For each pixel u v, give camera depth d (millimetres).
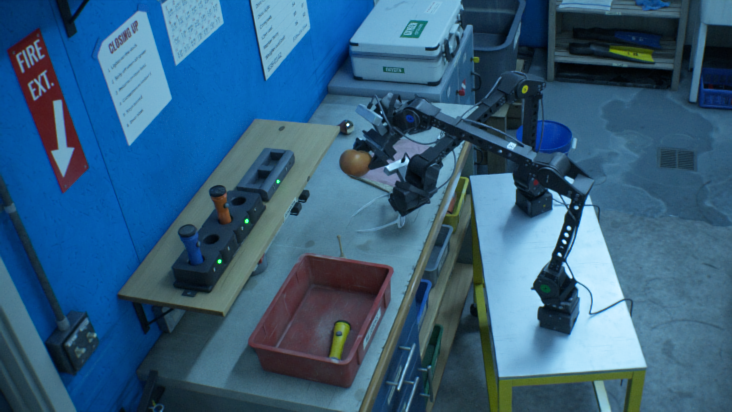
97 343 1827
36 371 1683
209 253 1981
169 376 2056
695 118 4514
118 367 2004
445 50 3106
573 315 2310
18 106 1586
